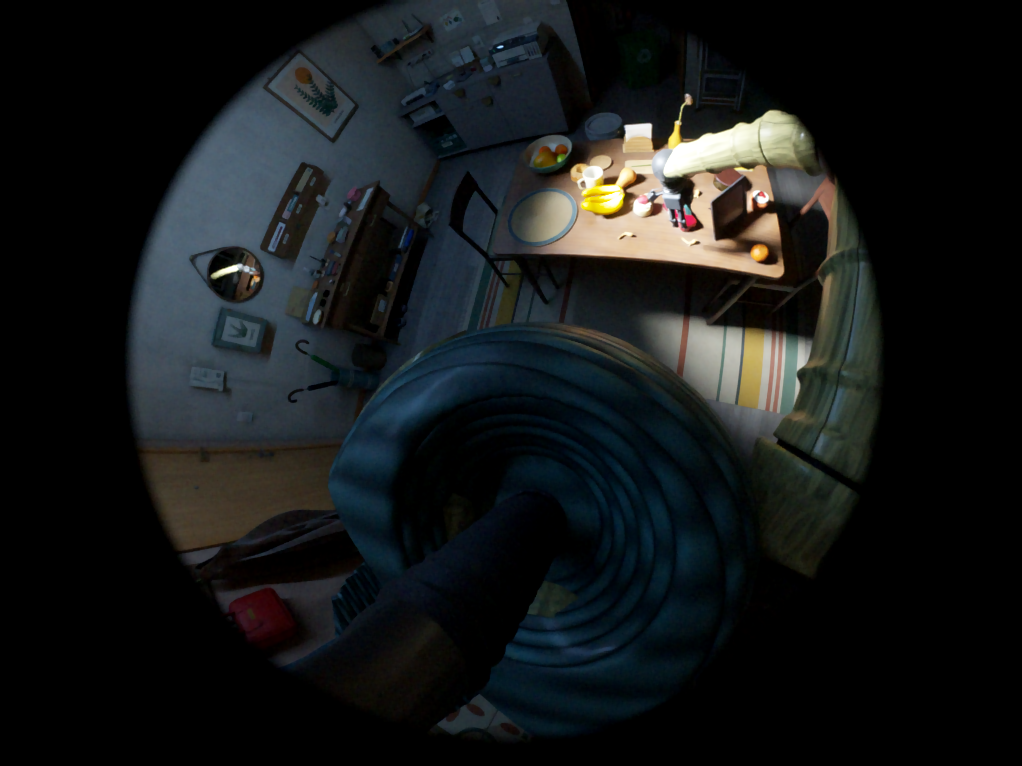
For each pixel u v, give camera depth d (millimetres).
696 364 1315
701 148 350
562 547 141
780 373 1086
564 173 1039
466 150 2369
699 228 765
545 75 1382
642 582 96
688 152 389
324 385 1865
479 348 148
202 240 978
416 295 2337
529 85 1497
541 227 1028
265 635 359
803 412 150
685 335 1365
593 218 946
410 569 72
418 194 2504
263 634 357
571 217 978
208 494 781
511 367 132
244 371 1394
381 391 182
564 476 149
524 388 126
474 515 167
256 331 1395
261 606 426
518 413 135
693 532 83
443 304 2172
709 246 744
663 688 65
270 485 1109
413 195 2449
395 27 1254
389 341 2179
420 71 1747
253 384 1464
